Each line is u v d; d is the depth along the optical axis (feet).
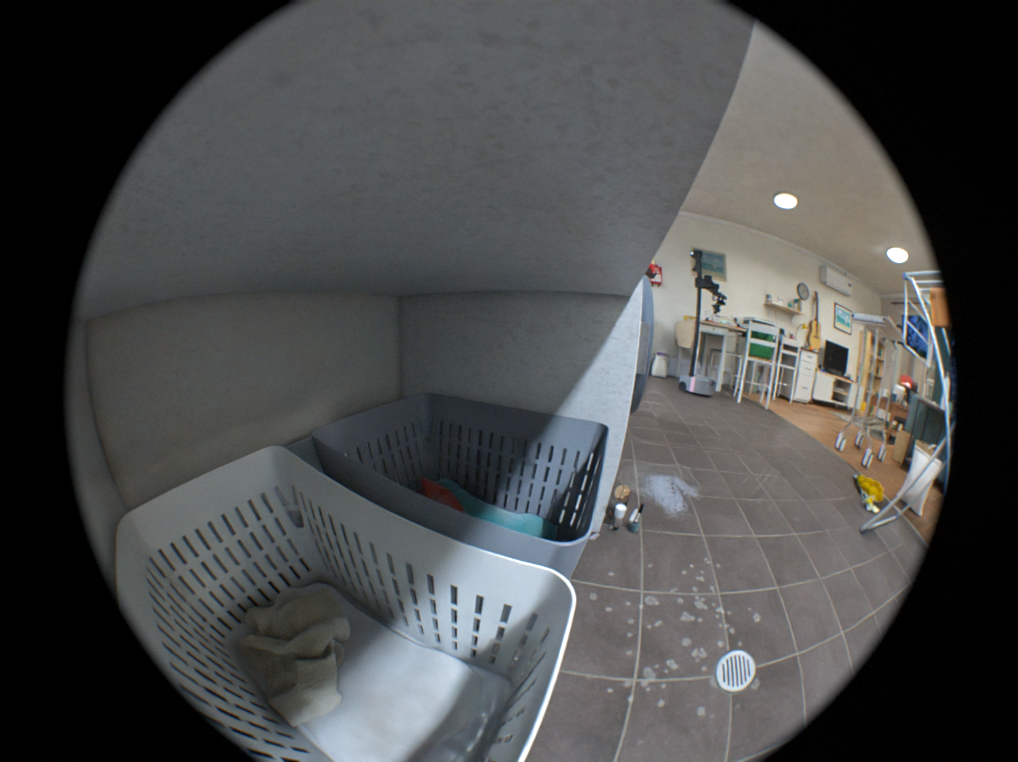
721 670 0.468
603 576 1.407
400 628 0.921
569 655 0.861
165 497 0.307
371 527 0.754
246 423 0.968
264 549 0.778
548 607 0.543
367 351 1.847
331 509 0.847
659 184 0.262
